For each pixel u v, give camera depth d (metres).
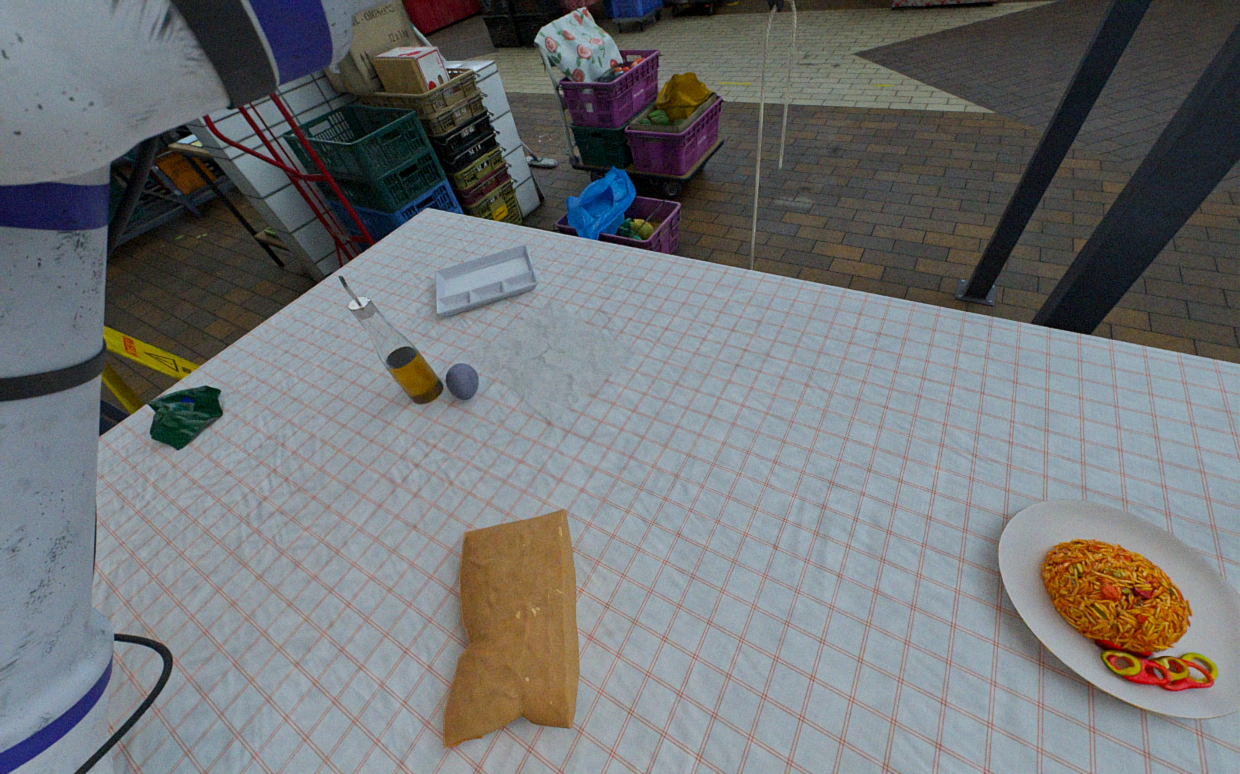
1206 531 0.555
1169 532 0.560
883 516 0.621
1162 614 0.466
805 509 0.642
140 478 0.857
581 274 1.087
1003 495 0.616
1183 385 0.685
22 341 0.261
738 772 0.472
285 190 2.427
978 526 0.595
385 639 0.606
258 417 0.920
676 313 0.949
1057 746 0.452
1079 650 0.490
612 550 0.642
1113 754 0.443
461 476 0.759
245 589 0.681
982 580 0.554
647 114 2.822
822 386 0.776
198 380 1.027
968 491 0.627
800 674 0.519
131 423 0.963
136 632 0.661
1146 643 0.471
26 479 0.288
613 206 2.471
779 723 0.493
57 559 0.324
